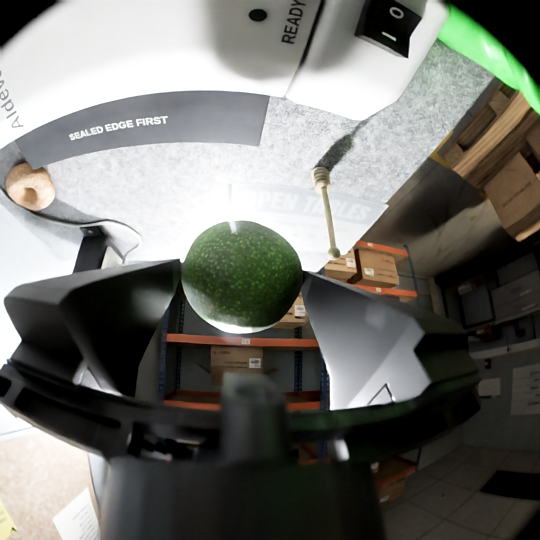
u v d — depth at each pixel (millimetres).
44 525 121
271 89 80
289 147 183
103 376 54
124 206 261
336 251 179
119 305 60
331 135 162
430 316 51
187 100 107
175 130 132
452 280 2610
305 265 452
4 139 52
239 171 218
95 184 209
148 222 305
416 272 2479
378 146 163
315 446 1559
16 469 146
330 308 88
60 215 250
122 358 65
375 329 62
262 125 132
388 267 1821
